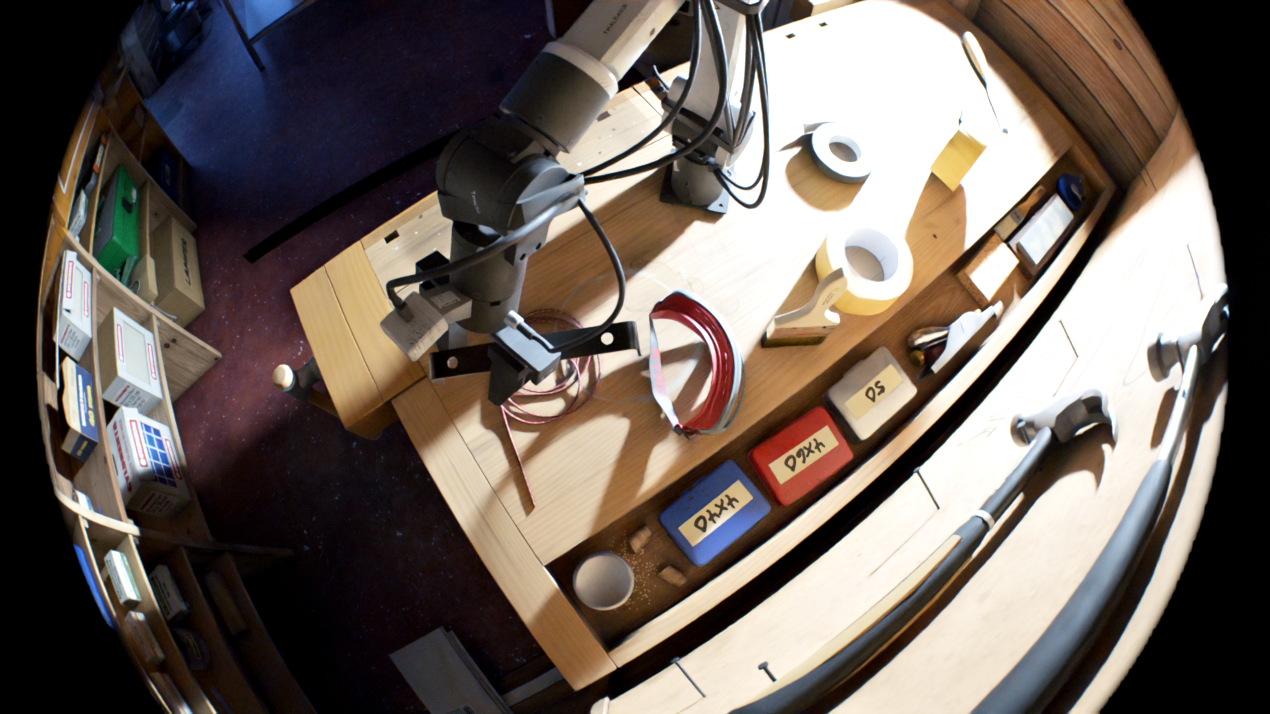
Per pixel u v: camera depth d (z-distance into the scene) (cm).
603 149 77.1
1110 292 47.5
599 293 69.8
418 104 183.2
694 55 34.3
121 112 118.4
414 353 37.4
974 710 11.9
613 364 66.8
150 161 152.7
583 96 33.4
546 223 37.7
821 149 75.3
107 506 62.5
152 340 109.1
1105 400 24.1
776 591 63.3
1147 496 12.5
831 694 26.1
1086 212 82.2
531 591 58.1
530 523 60.7
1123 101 71.2
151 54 186.1
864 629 26.3
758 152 77.2
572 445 63.7
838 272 49.7
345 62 194.2
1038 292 70.7
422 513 137.6
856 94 82.1
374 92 186.6
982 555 28.3
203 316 156.0
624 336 50.5
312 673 119.5
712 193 71.3
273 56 201.0
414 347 37.1
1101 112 81.3
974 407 72.2
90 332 74.3
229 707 68.0
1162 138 62.1
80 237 81.1
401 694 119.9
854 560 48.9
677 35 173.2
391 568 132.3
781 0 144.9
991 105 83.8
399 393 65.7
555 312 69.0
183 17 188.6
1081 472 25.0
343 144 178.2
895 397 67.0
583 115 34.2
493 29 196.7
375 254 71.8
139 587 58.4
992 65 88.4
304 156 177.2
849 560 50.1
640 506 65.9
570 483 62.2
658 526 65.1
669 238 72.4
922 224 73.9
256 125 184.9
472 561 133.8
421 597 130.0
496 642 126.7
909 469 71.8
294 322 155.2
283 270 161.3
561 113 33.2
